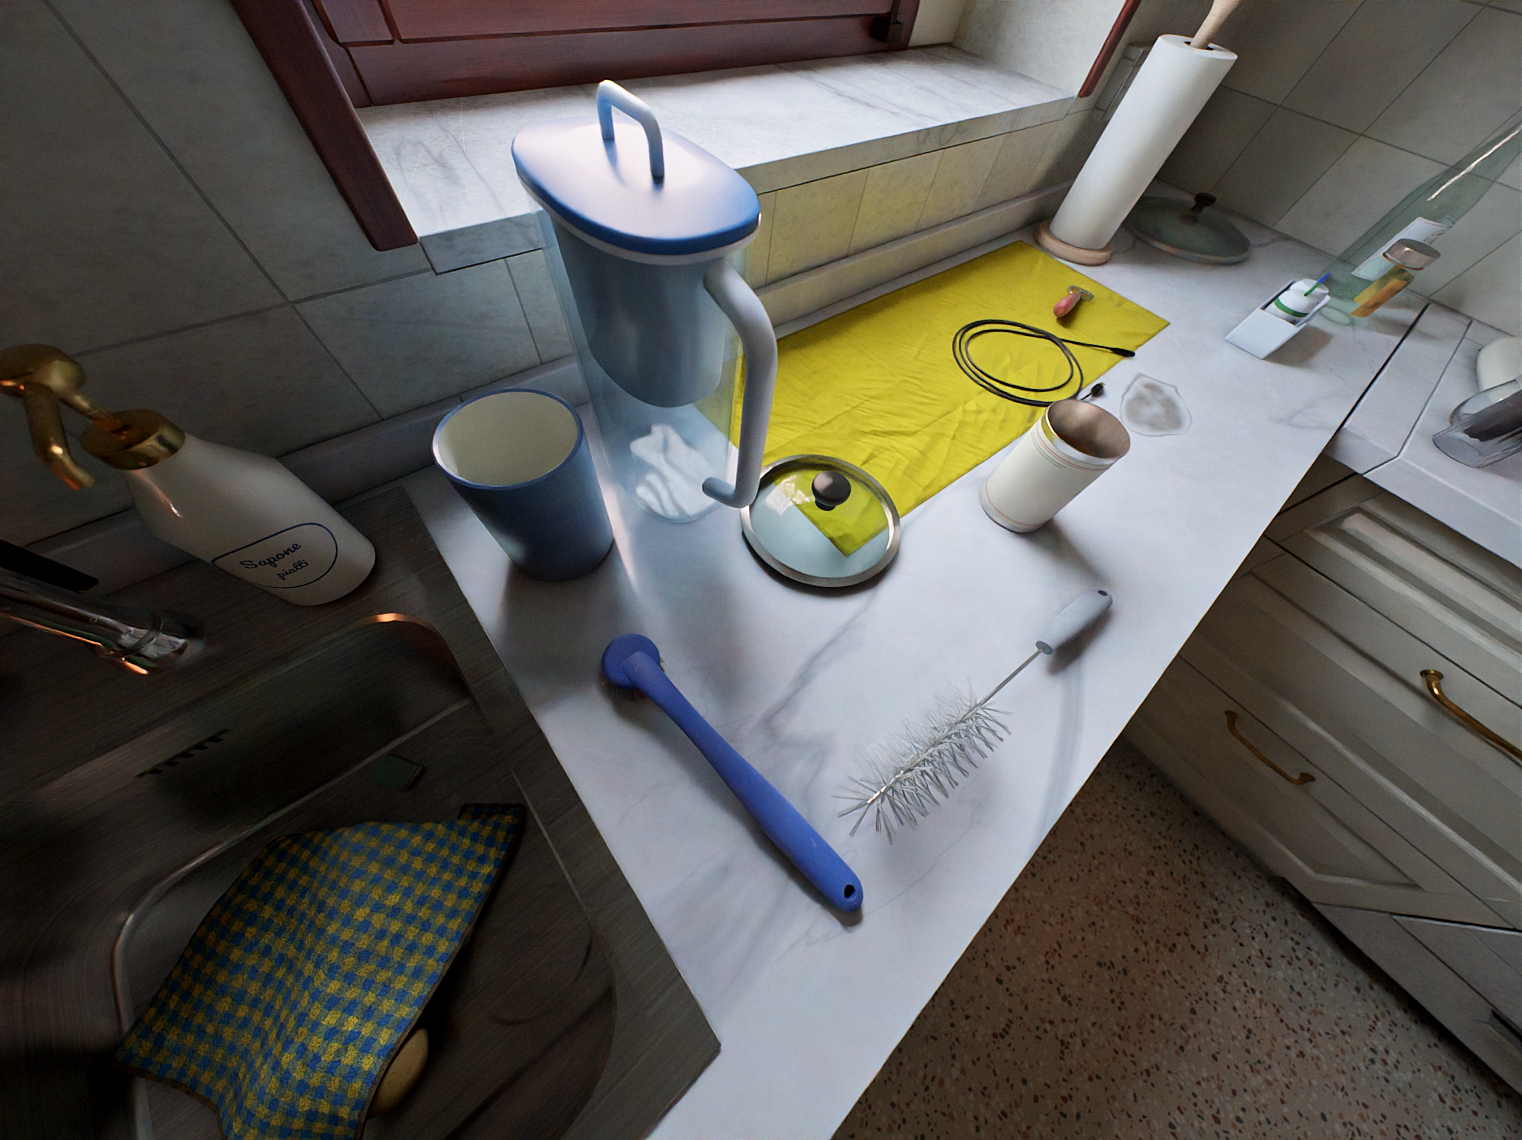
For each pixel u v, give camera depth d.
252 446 0.348
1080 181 0.731
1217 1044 0.973
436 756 0.473
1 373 0.193
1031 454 0.404
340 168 0.270
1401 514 0.637
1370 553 0.683
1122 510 0.494
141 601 0.339
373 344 0.351
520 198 0.362
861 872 0.301
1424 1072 0.984
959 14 0.732
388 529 0.390
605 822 0.301
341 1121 0.312
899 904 0.295
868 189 0.555
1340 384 0.668
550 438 0.350
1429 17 0.725
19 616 0.254
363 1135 0.342
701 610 0.385
